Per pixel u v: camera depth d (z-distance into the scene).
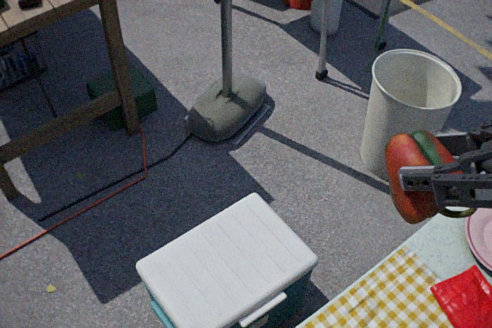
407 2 2.671
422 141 0.454
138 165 1.854
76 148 1.903
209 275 1.223
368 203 1.765
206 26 2.445
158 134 1.958
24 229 1.652
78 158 1.870
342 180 1.830
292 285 1.260
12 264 1.560
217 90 1.966
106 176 1.816
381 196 1.786
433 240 0.782
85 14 2.525
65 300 1.489
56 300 1.486
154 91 1.959
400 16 2.570
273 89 2.144
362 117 2.047
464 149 0.460
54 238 1.635
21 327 1.417
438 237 0.786
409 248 0.772
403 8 2.626
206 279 1.215
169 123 1.998
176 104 2.071
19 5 1.236
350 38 2.411
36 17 1.230
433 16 2.591
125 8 2.557
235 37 2.386
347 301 0.712
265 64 2.254
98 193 1.765
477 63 2.334
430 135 0.457
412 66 1.734
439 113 1.534
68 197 1.749
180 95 2.107
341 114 2.055
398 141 0.451
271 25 2.461
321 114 2.051
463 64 2.320
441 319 0.691
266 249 1.273
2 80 2.155
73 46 2.336
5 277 1.526
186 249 1.269
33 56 2.176
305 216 1.724
